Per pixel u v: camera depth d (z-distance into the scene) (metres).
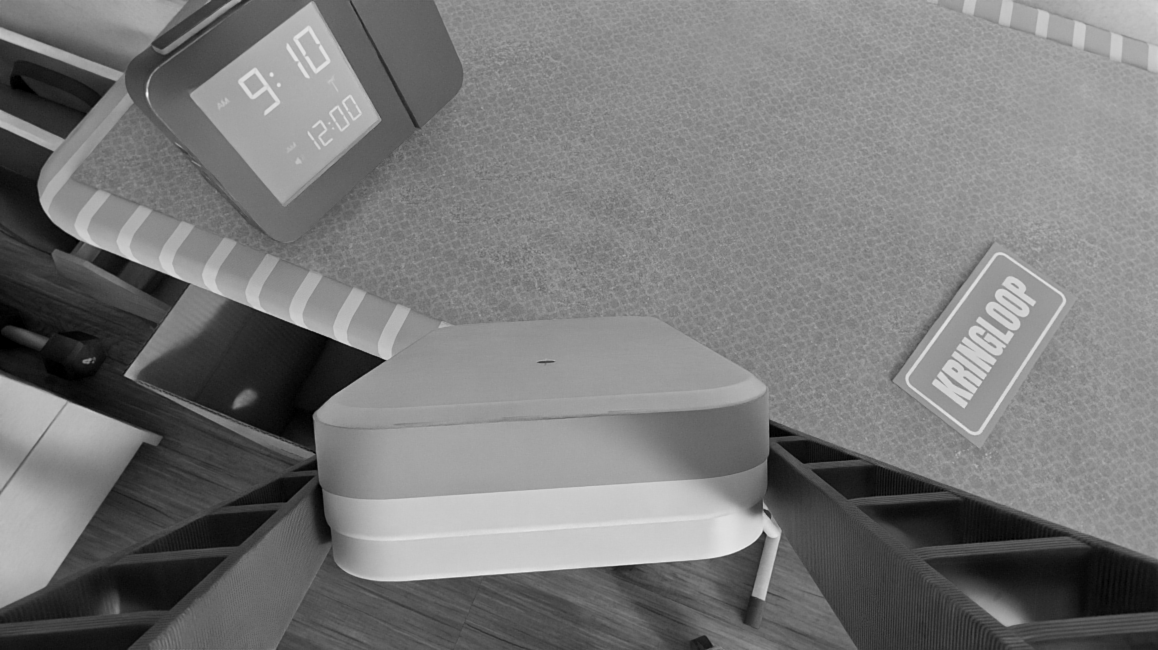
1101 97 0.362
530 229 0.306
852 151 0.336
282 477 0.089
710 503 0.079
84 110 1.273
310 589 1.017
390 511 0.076
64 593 0.060
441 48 0.306
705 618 1.039
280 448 0.867
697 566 1.068
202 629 0.056
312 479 0.087
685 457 0.077
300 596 0.077
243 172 0.256
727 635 1.032
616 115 0.335
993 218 0.326
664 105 0.340
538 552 0.078
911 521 0.069
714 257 0.306
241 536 0.077
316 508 0.084
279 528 0.073
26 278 1.183
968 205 0.328
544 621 1.022
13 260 1.194
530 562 0.079
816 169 0.330
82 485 0.928
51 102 1.063
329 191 0.291
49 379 1.116
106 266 0.921
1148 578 0.054
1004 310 0.305
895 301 0.304
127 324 1.162
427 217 0.304
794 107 0.345
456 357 0.114
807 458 0.093
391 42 0.284
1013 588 0.057
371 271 0.292
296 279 0.290
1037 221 0.327
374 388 0.089
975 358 0.294
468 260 0.297
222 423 0.841
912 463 0.274
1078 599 0.058
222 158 0.247
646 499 0.078
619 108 0.337
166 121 0.227
